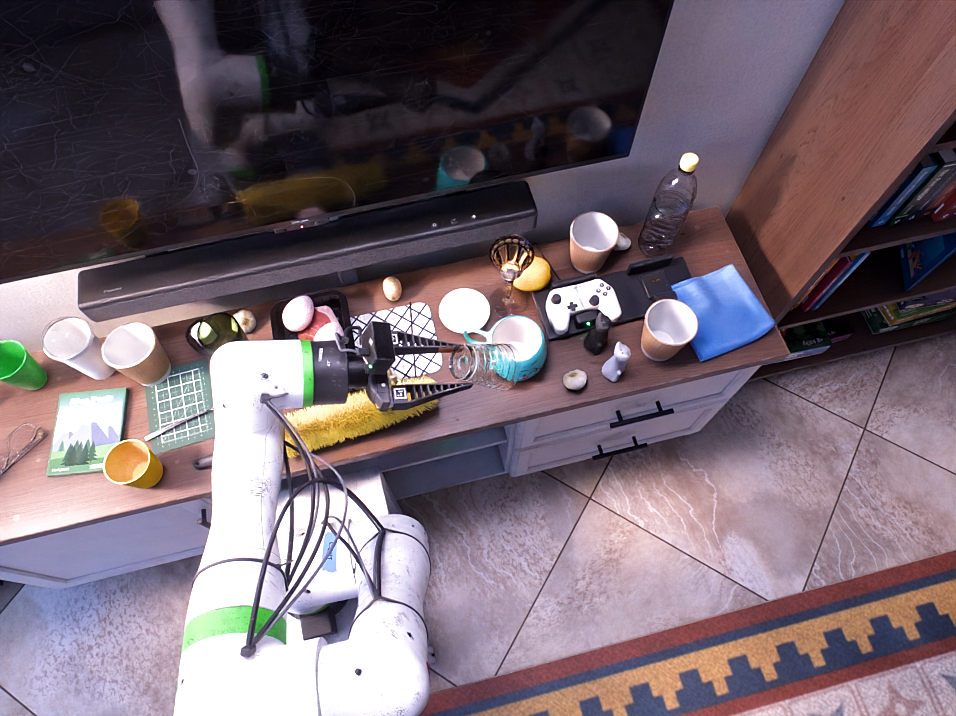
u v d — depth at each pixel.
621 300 1.442
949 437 1.989
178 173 1.013
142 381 1.347
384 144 1.063
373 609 0.870
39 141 0.902
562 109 1.090
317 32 0.858
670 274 1.467
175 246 1.160
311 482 0.935
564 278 1.484
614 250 1.510
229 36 0.833
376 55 0.911
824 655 1.740
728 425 2.009
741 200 1.602
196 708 0.735
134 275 1.272
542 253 1.502
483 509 1.909
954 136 1.066
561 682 1.718
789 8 1.144
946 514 1.895
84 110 0.877
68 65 0.816
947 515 1.893
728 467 1.955
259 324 1.441
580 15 0.933
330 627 1.257
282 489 1.573
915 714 1.682
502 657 1.748
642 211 1.602
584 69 1.025
